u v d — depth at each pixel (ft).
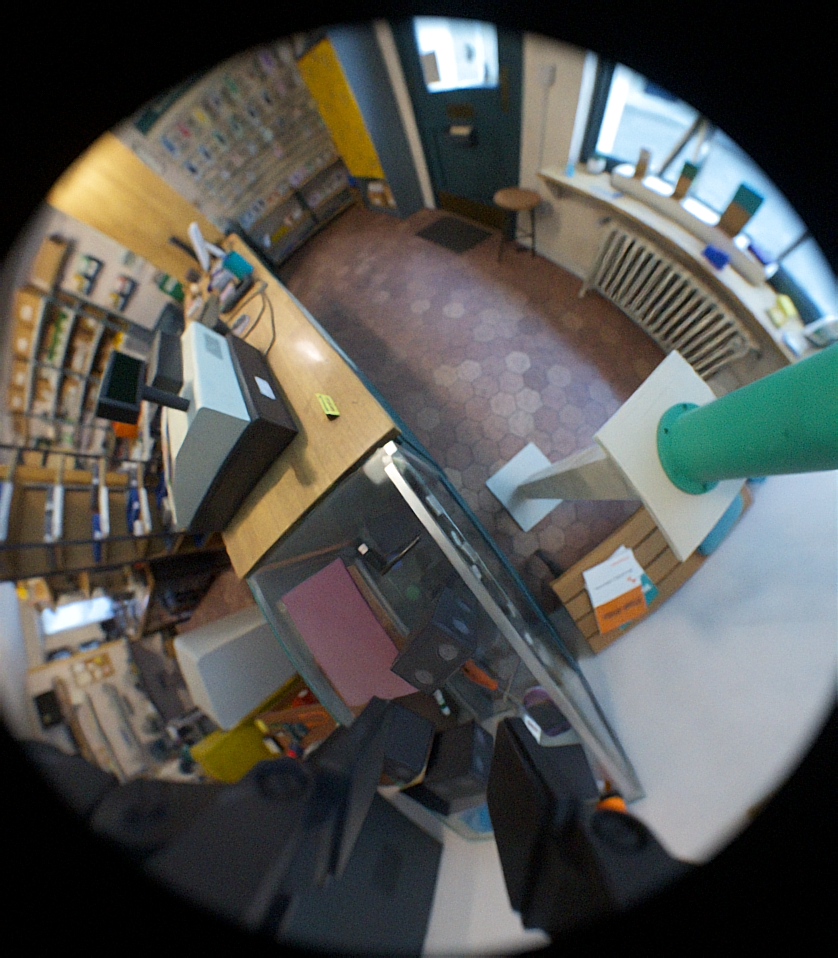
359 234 5.260
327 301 5.340
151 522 3.455
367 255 5.057
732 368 1.727
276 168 3.244
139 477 2.925
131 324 4.182
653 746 0.747
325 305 5.340
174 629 8.066
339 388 1.215
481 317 4.017
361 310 4.933
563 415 3.536
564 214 2.365
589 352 3.361
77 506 2.038
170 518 3.490
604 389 3.288
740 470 0.336
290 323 1.413
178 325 5.115
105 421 5.610
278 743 2.284
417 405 4.356
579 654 2.239
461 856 0.688
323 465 1.220
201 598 6.881
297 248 6.044
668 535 0.613
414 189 3.935
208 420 0.804
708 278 1.281
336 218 5.705
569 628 2.822
